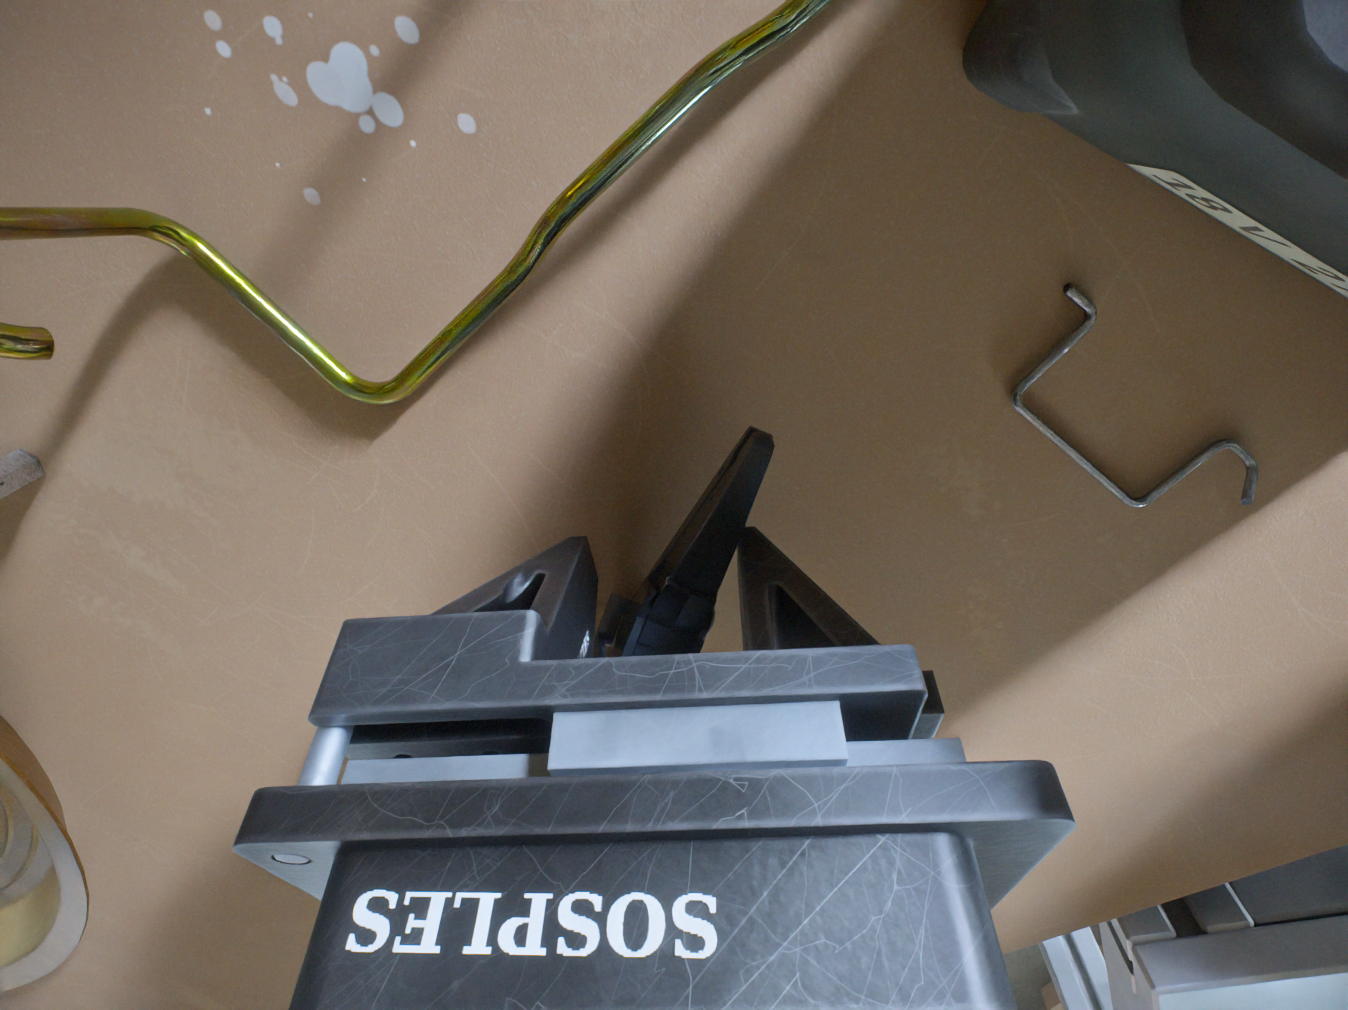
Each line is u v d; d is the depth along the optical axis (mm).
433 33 117
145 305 143
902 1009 74
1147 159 103
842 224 129
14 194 134
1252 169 85
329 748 101
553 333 142
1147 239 127
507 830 86
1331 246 95
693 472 156
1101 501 154
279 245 136
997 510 156
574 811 87
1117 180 123
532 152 125
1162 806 201
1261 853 209
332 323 143
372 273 138
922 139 121
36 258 140
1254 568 160
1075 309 134
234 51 120
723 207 128
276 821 89
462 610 123
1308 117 69
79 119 127
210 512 168
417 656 104
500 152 126
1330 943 223
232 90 123
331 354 145
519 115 123
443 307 140
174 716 205
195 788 221
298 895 248
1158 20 75
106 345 148
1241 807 199
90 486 166
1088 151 121
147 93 124
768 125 121
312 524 168
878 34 114
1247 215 103
